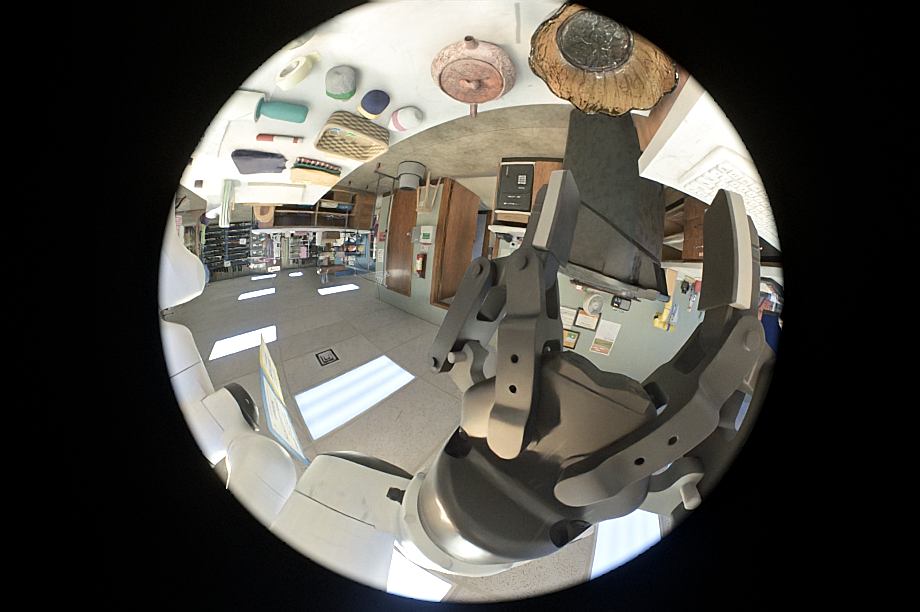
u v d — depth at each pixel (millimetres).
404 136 288
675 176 108
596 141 475
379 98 131
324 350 1529
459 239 2887
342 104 127
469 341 78
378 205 4118
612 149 408
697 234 407
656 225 475
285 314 1937
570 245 62
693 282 752
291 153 205
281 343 1301
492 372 1815
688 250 514
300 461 372
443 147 1370
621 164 394
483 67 78
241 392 97
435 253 2552
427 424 1052
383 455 700
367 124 201
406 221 2776
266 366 467
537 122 798
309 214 1967
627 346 1458
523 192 1444
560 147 1034
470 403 58
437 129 1044
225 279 2234
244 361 719
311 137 184
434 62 74
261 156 130
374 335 2159
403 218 2804
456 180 2335
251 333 1131
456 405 1298
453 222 2615
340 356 1544
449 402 1321
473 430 54
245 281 2688
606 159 456
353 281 4770
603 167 485
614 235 485
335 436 689
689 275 646
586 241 628
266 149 129
